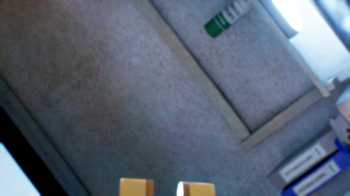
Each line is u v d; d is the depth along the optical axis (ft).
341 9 9.700
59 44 10.837
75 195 11.114
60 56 10.849
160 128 10.671
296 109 10.103
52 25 10.832
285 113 10.134
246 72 10.385
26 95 10.993
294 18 9.408
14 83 11.012
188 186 0.603
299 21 10.196
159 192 10.754
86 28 10.744
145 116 10.696
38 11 10.852
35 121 10.980
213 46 10.437
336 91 10.186
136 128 10.735
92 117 10.839
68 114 10.901
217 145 10.544
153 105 10.662
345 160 9.023
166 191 10.734
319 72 9.702
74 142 10.921
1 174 2.382
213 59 10.452
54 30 10.832
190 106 10.567
